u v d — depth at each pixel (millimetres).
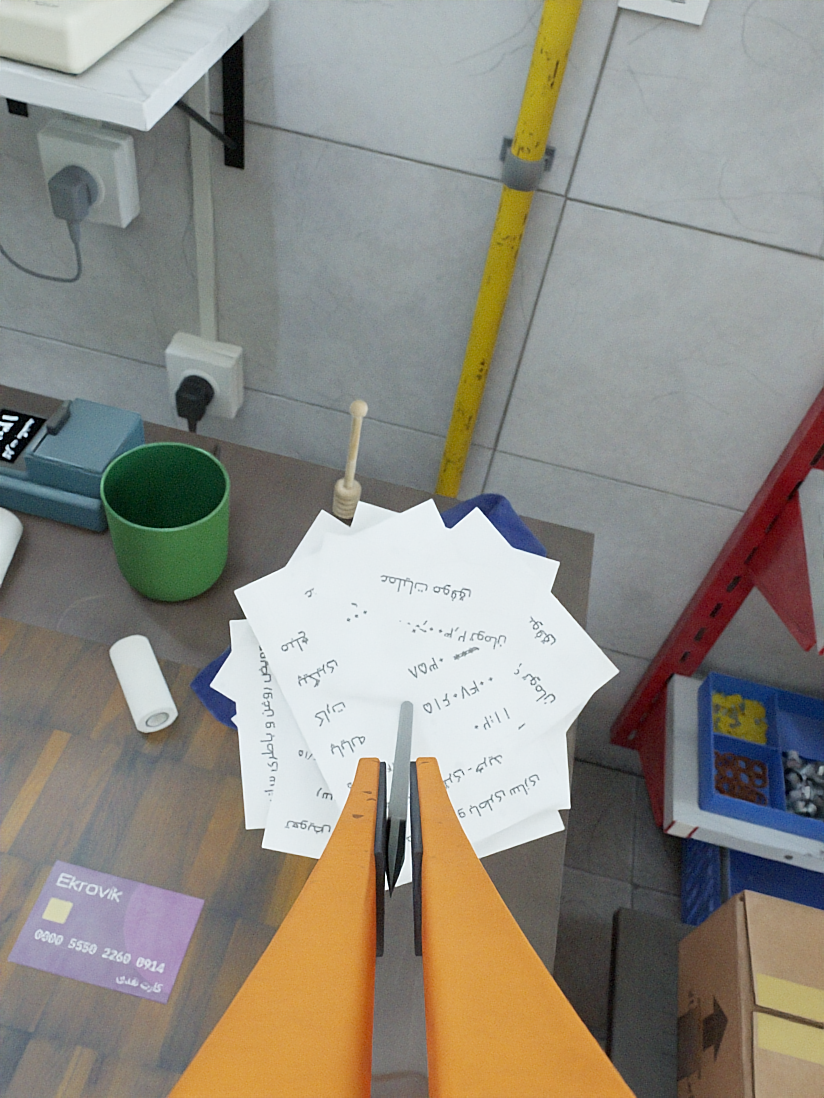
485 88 693
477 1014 77
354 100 721
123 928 472
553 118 699
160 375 983
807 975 647
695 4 616
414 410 944
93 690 562
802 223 717
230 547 655
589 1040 73
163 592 590
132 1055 436
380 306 858
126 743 542
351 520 689
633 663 1181
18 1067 426
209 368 911
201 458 594
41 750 531
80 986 452
